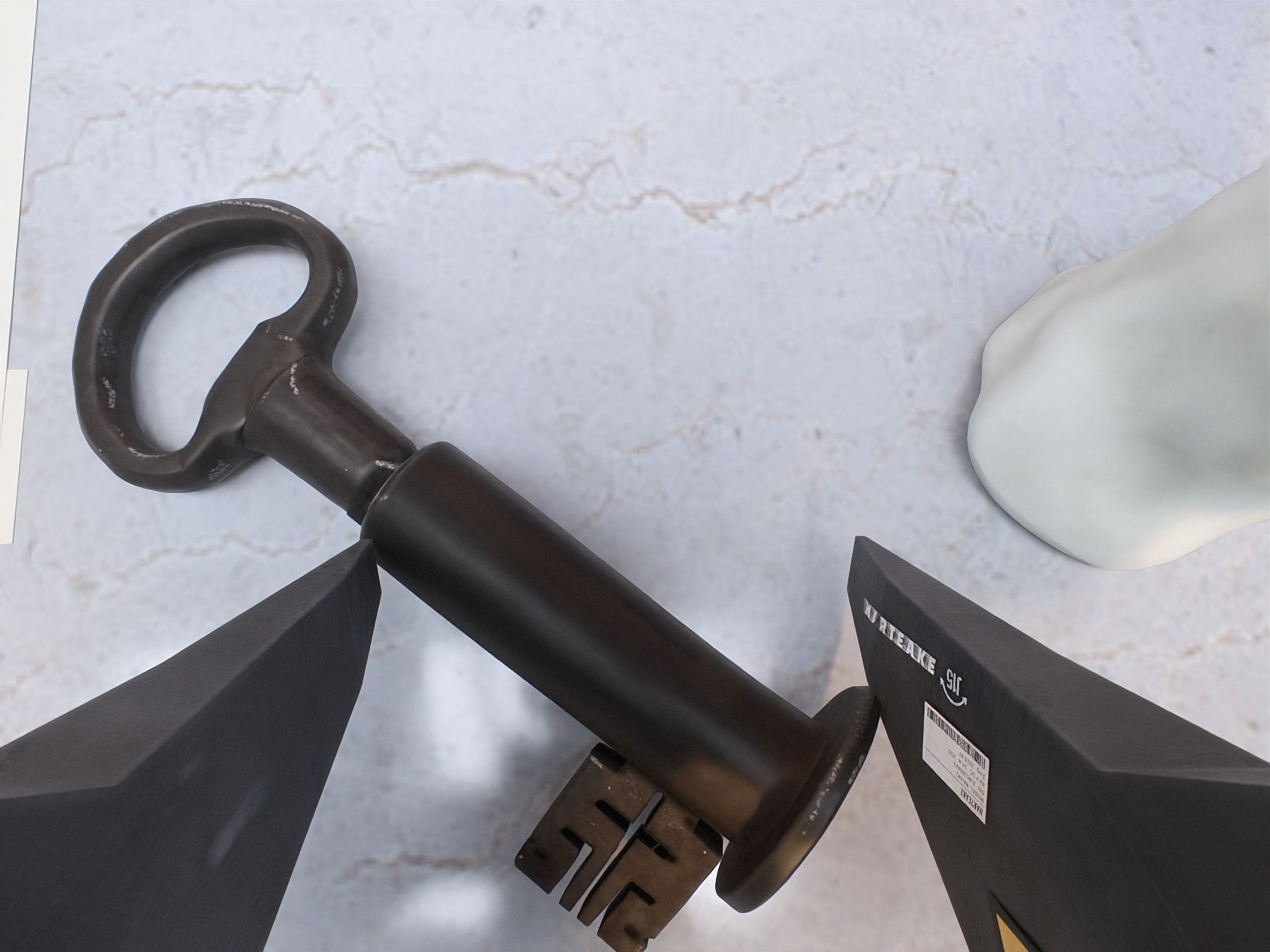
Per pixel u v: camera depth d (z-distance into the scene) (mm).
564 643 117
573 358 151
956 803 97
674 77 163
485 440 147
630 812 119
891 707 113
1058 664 90
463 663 140
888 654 112
